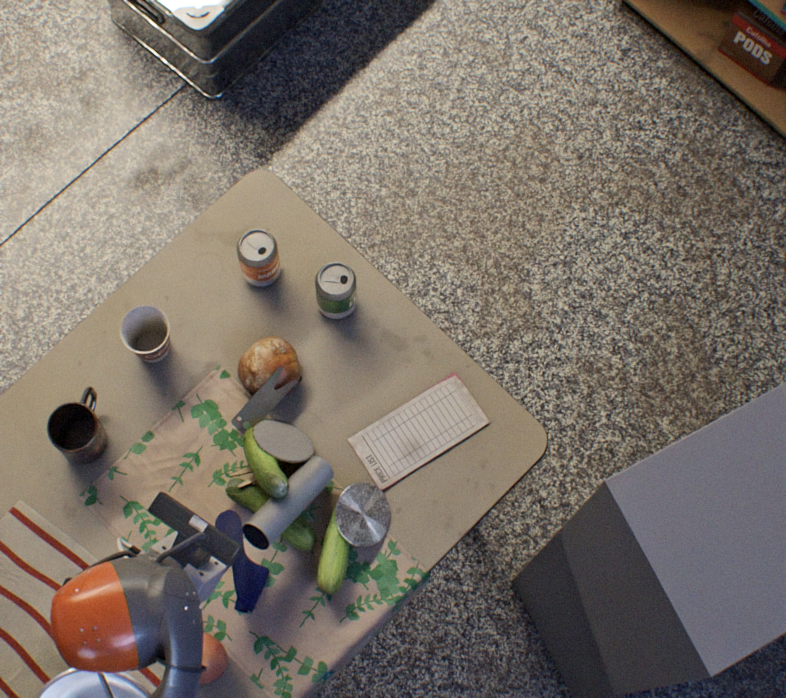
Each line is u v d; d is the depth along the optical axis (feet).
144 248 9.585
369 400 6.732
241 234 7.011
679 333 9.444
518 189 9.783
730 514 5.484
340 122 9.936
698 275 9.591
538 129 9.948
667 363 9.370
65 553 6.447
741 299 9.538
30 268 9.523
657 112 10.020
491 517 8.998
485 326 9.436
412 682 8.632
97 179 9.758
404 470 6.607
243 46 9.686
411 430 6.672
